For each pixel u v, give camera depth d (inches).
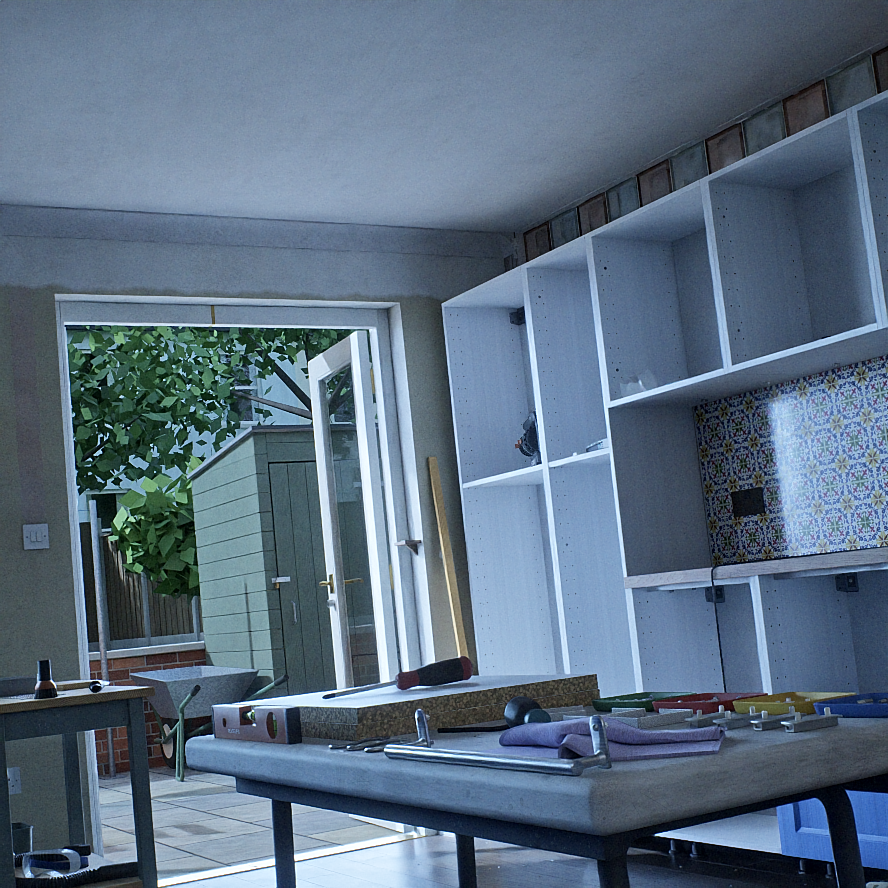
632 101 168.33
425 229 215.74
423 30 141.37
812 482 167.25
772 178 162.02
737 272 160.85
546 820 40.71
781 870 158.68
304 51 143.62
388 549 346.07
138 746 138.70
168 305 200.56
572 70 156.35
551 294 195.95
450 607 211.47
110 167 173.03
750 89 167.98
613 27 145.31
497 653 209.92
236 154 173.18
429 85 156.66
